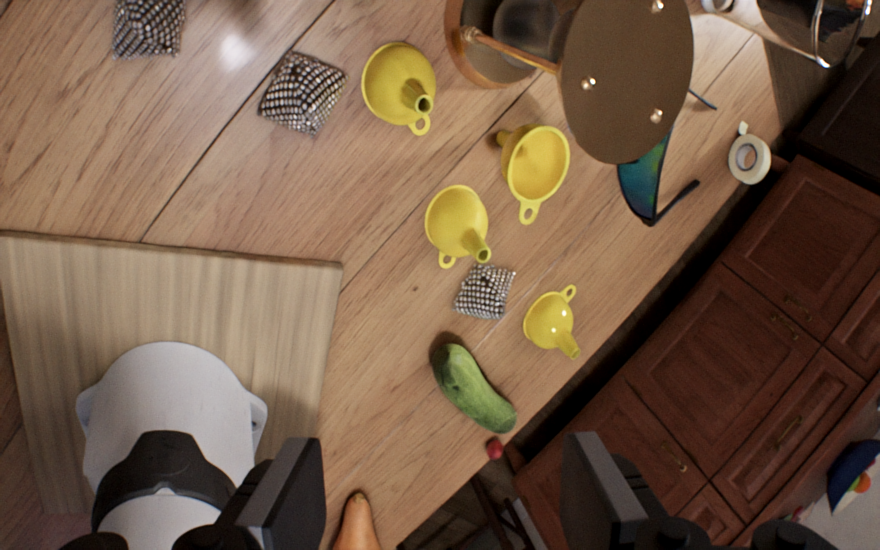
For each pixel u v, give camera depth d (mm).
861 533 1283
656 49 278
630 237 594
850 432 1150
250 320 436
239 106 368
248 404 456
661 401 1529
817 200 1475
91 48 305
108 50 310
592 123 284
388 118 393
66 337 371
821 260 1377
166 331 408
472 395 538
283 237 429
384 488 625
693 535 68
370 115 412
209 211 393
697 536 67
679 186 591
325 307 460
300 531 93
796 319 1352
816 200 1477
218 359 438
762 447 1253
